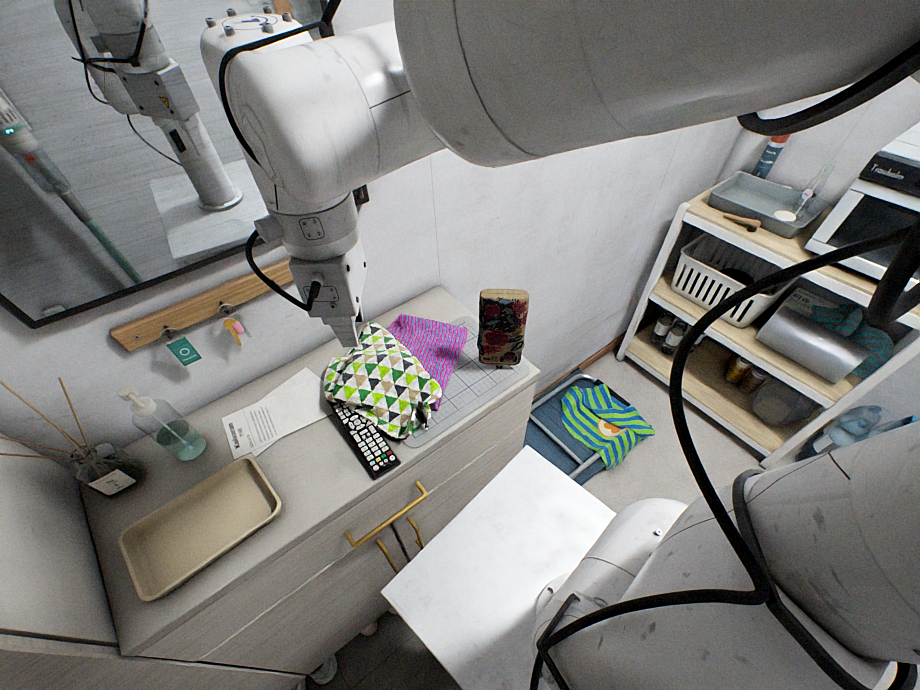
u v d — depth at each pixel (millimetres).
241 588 642
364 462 719
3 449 596
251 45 239
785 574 172
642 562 282
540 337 1518
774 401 1768
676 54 96
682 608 178
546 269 1254
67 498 657
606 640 194
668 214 1537
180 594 598
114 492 676
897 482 137
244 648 789
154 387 712
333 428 761
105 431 708
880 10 76
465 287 1068
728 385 1821
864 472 149
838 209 1122
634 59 101
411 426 699
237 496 683
